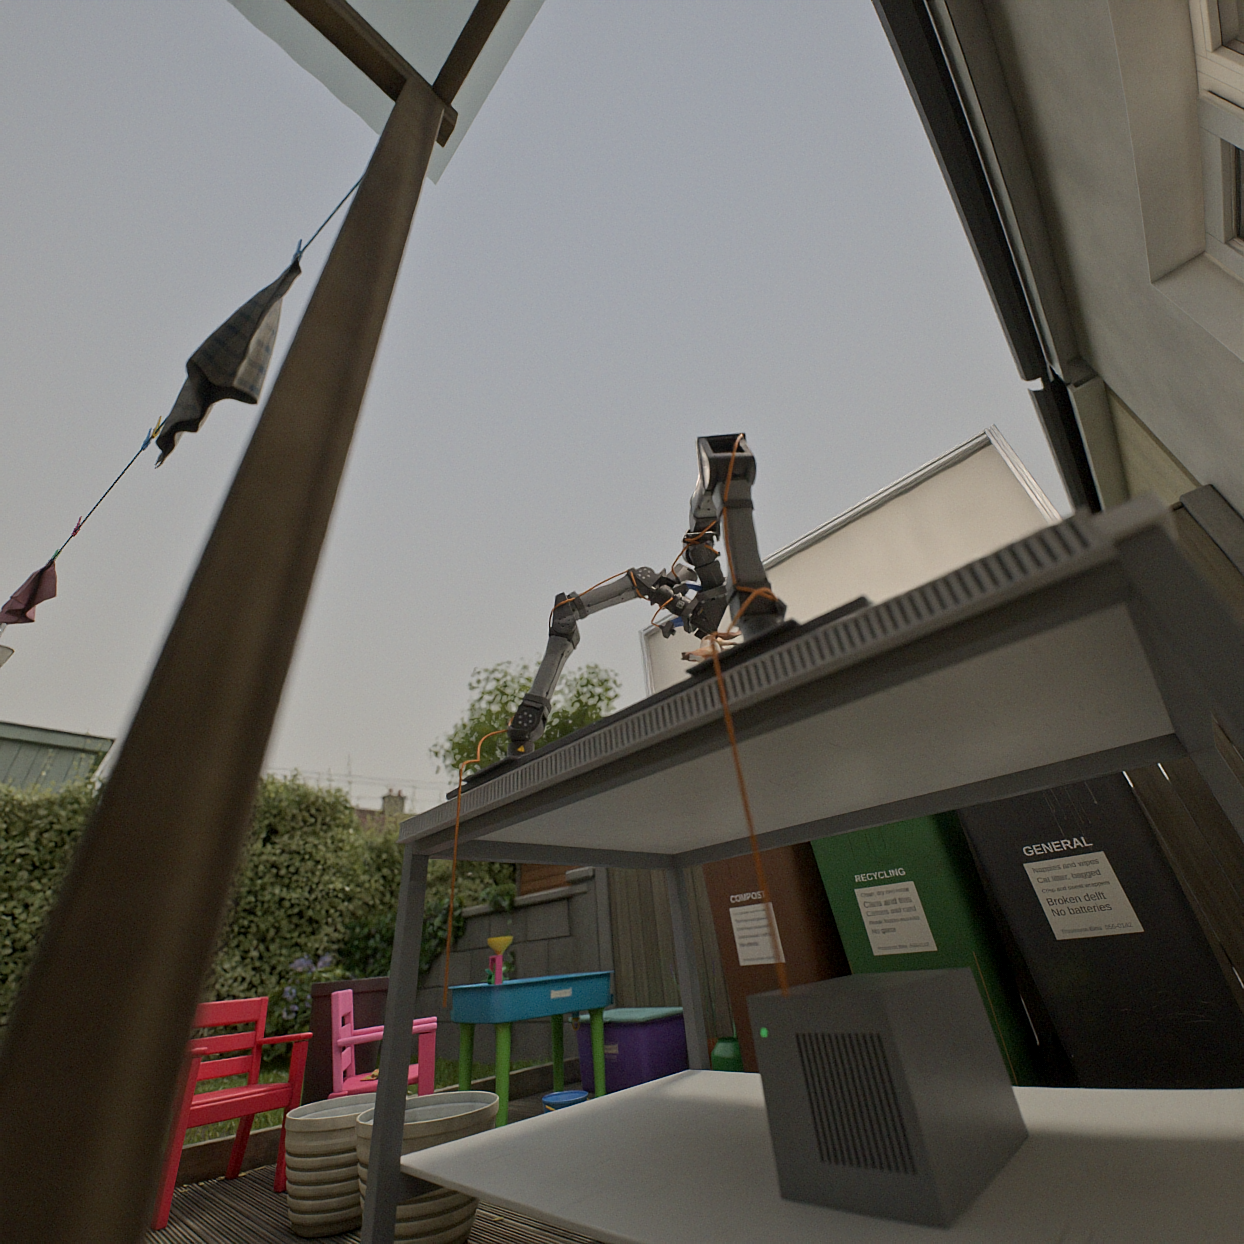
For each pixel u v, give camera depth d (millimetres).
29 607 1660
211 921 277
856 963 1808
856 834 1934
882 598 1693
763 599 876
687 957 1714
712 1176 814
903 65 1666
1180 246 1505
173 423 950
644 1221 694
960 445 1637
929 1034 748
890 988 733
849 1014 732
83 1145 217
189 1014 257
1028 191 1962
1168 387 1880
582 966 3298
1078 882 1502
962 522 1592
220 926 279
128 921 256
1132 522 488
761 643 755
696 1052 1588
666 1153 930
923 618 567
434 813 1179
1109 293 1892
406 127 847
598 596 1409
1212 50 1092
